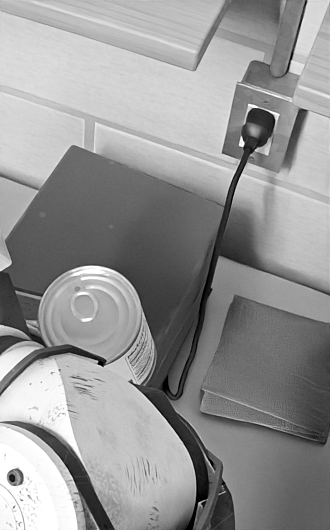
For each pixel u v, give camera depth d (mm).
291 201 1123
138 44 660
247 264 1260
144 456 383
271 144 985
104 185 1000
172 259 953
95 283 662
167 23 660
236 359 1083
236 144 1005
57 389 369
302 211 1131
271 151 993
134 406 403
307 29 906
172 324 928
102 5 665
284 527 982
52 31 1038
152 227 974
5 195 1204
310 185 1088
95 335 647
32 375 379
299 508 996
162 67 1023
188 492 406
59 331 650
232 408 1049
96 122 1141
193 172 1147
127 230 968
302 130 1021
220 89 1018
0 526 334
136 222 975
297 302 1152
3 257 542
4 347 399
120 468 363
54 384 372
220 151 1099
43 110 1158
